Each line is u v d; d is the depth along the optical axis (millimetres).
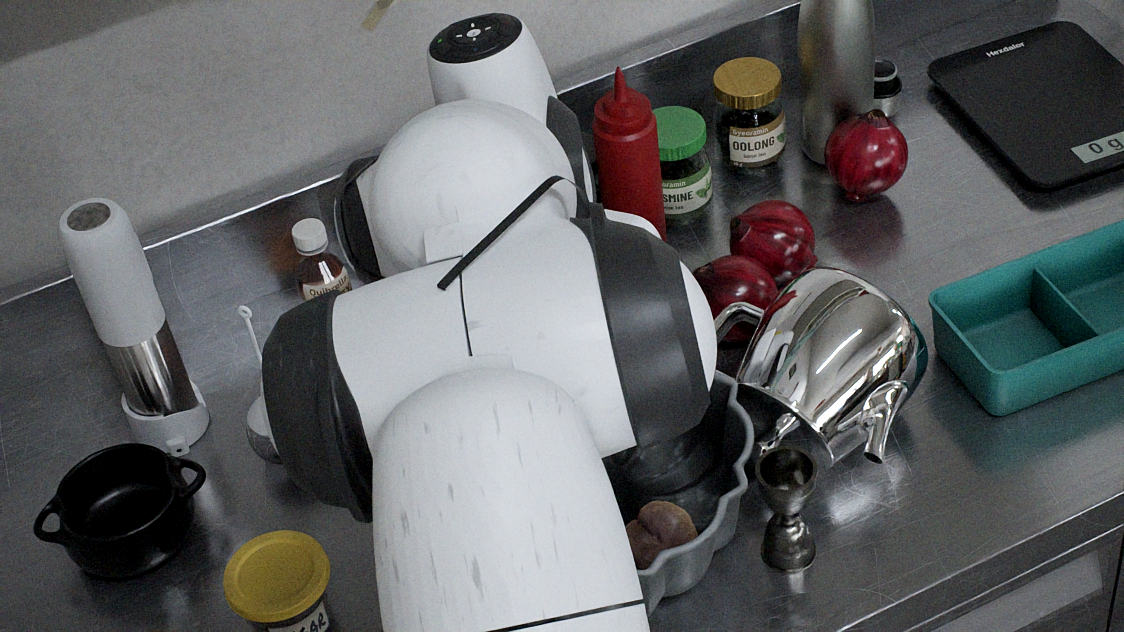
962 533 1256
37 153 1394
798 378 1246
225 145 1471
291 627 1218
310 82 1471
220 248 1485
